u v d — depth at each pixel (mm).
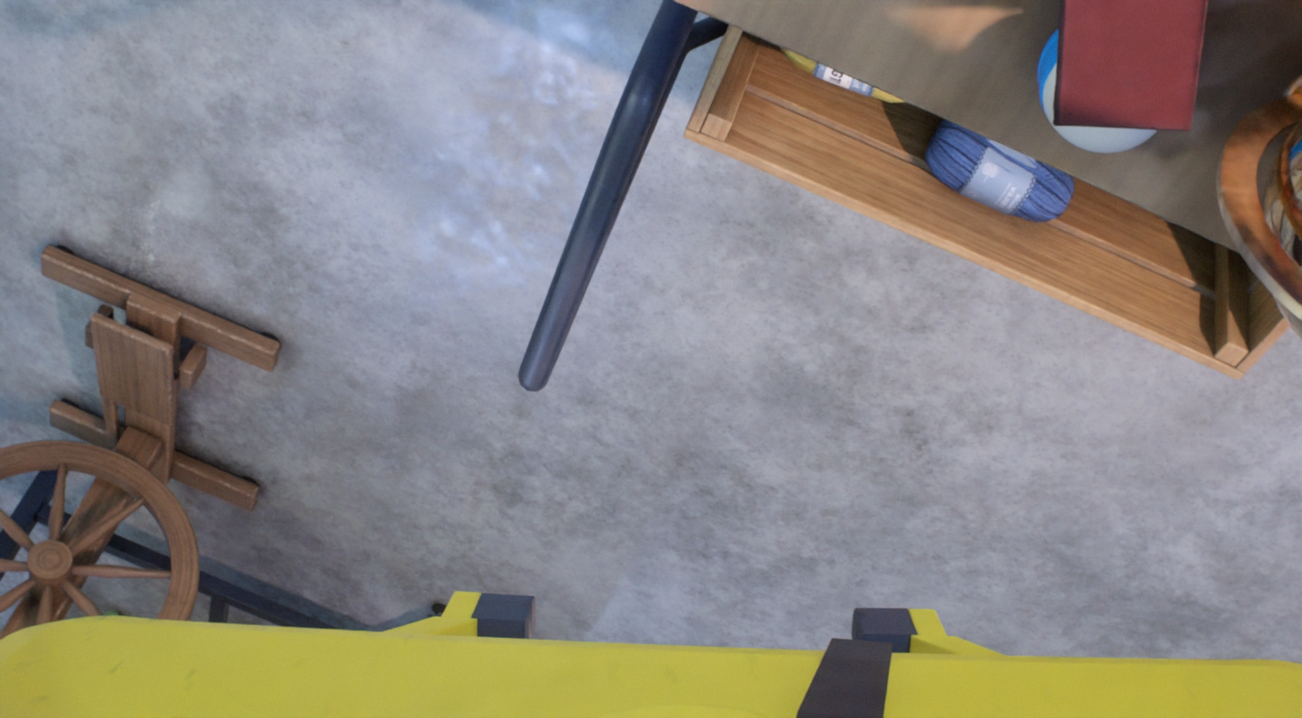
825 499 2329
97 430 2679
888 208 1341
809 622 2592
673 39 816
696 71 1792
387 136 2004
